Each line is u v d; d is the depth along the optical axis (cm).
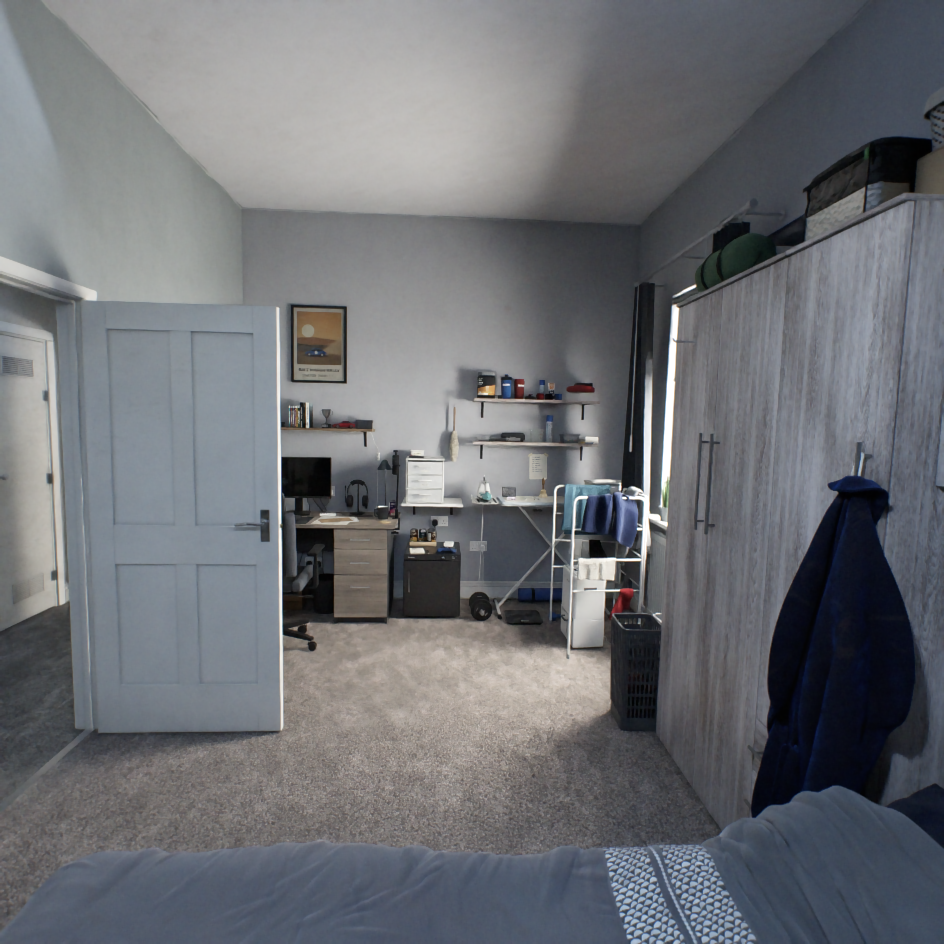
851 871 103.2
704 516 220.8
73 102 233.9
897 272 128.3
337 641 370.2
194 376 246.6
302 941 94.6
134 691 256.7
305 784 226.0
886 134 198.0
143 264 290.2
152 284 299.5
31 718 269.9
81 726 261.3
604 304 450.1
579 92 268.4
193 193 346.1
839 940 94.2
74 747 247.4
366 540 392.4
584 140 314.1
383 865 111.4
